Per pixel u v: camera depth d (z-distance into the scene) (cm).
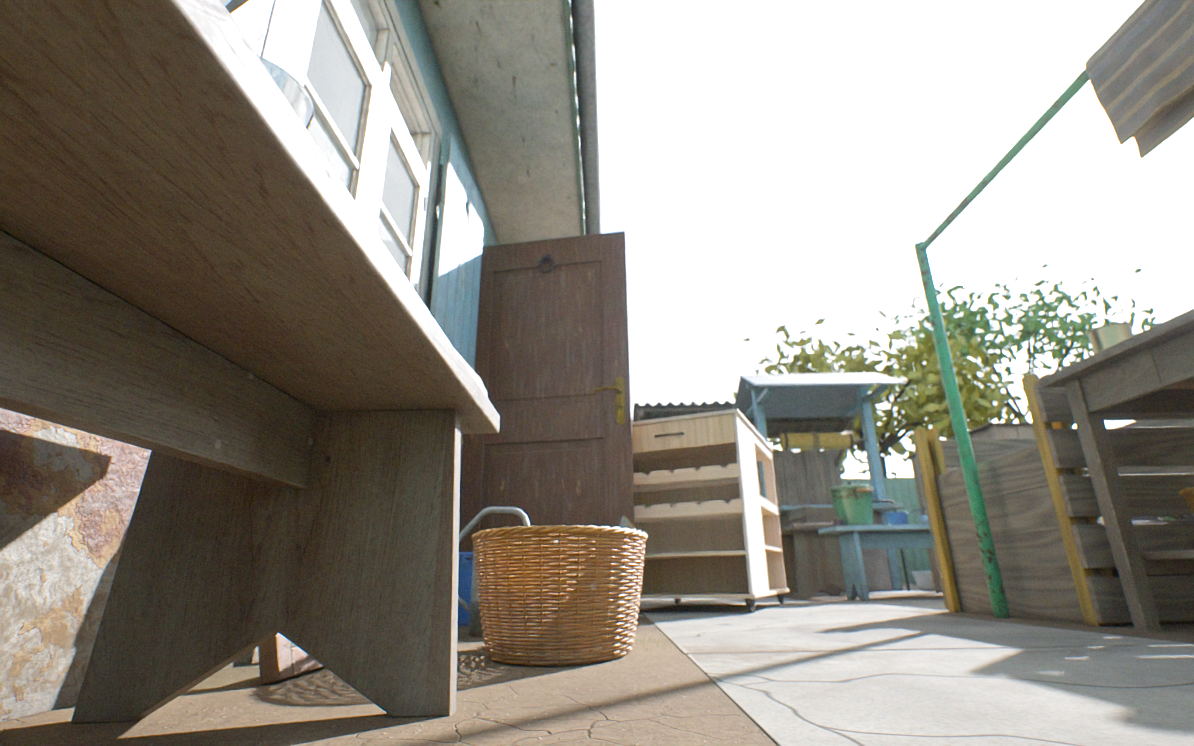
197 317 54.2
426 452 82.2
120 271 46.1
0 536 72.8
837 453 845.5
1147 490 182.0
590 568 113.5
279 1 121.1
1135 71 150.8
